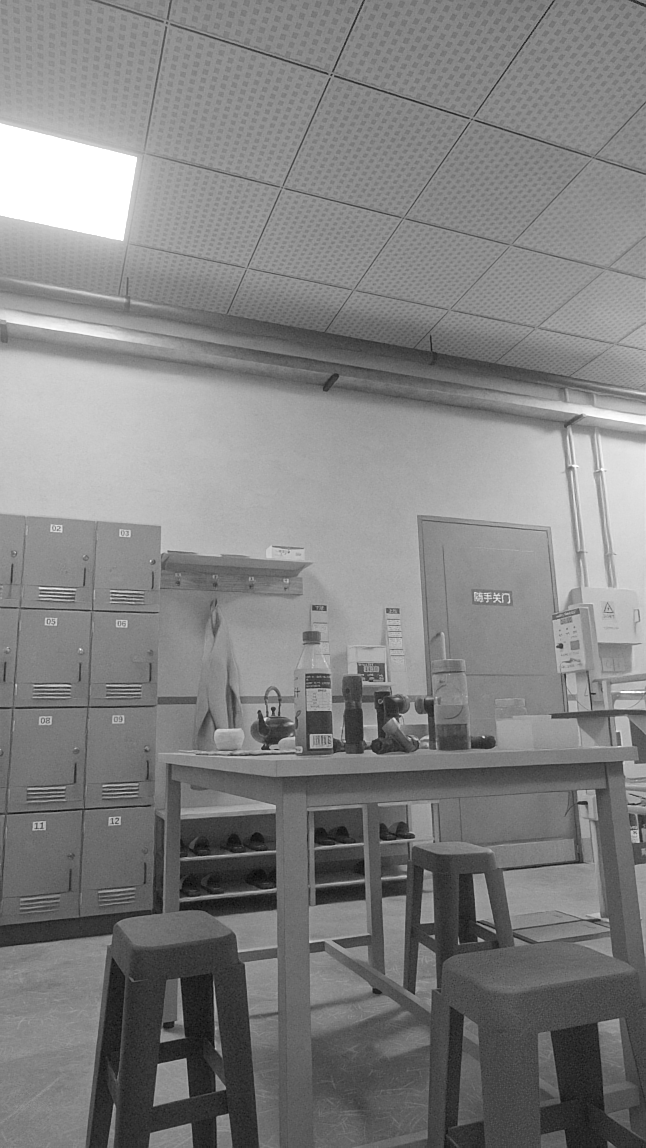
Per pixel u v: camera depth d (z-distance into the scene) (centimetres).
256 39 255.6
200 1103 115.6
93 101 278.5
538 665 459.3
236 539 405.8
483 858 202.8
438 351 466.8
